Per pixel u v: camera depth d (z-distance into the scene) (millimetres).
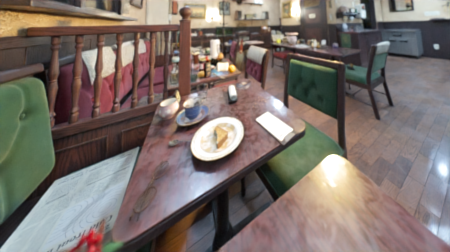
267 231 269
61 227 420
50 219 439
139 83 1718
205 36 4467
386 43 1605
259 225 278
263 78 1295
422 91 1941
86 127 662
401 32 3803
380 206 300
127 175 566
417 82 2228
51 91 626
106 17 1054
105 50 1046
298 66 1059
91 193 507
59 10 644
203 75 1124
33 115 534
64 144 633
